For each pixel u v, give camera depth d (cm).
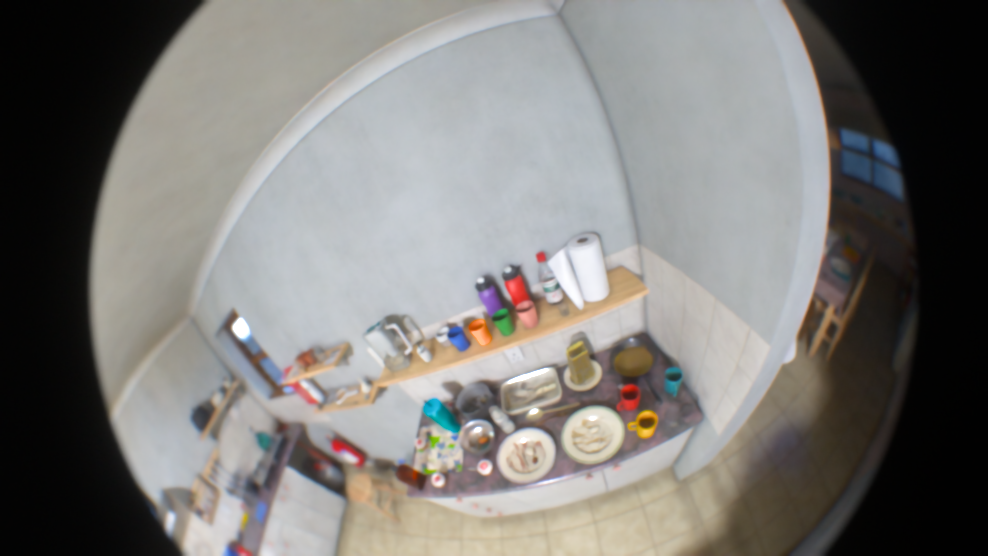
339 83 50.7
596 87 62.1
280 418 158.7
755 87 13.7
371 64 50.3
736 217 34.8
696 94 27.9
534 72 60.3
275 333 105.0
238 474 78.3
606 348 119.1
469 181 78.6
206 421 67.5
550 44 54.3
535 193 82.0
